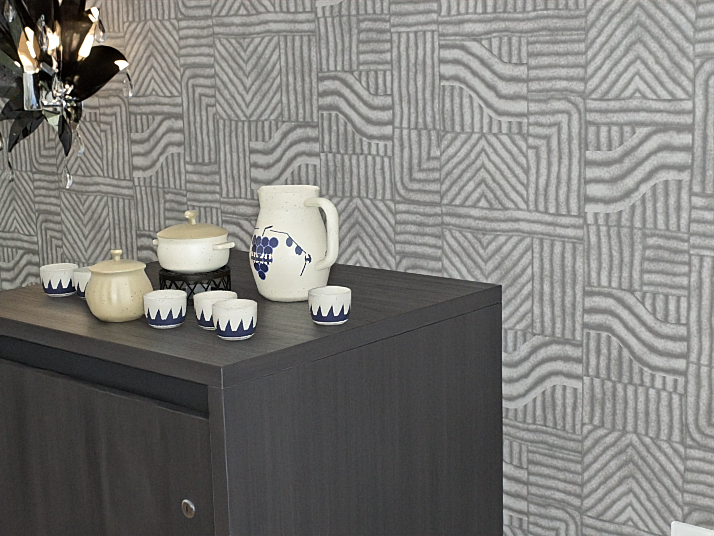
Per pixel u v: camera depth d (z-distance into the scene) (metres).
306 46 2.044
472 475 1.838
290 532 1.527
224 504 1.441
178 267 1.744
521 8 1.747
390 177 1.965
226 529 1.446
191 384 1.525
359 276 1.945
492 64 1.796
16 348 1.790
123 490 1.581
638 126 1.652
